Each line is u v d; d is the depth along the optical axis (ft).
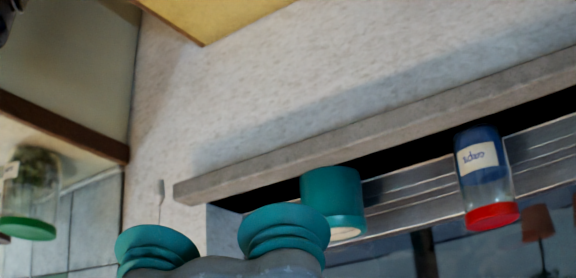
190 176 2.256
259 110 2.147
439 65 1.721
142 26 2.979
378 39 1.915
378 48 1.900
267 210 0.543
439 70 1.714
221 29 2.391
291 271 0.487
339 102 1.920
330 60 2.017
